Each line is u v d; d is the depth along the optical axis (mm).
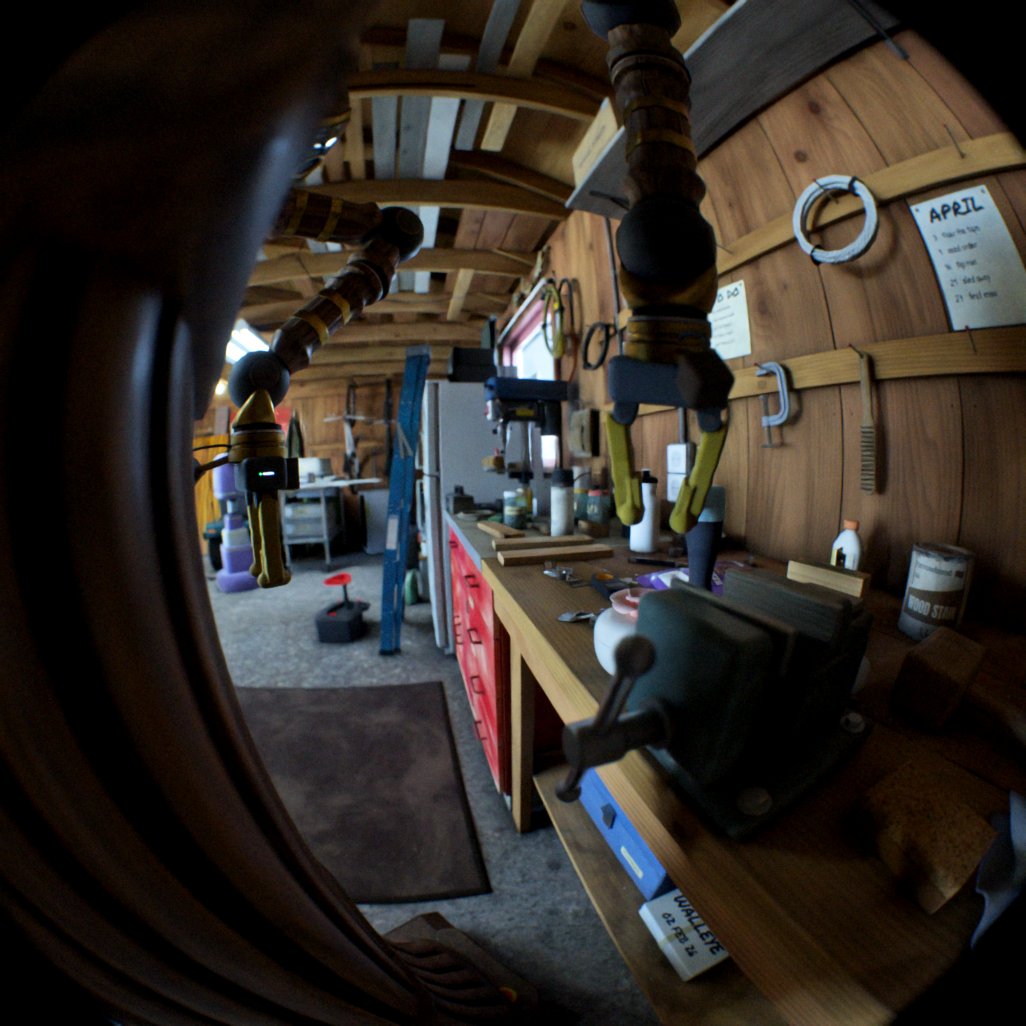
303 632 2410
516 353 3087
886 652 271
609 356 1437
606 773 328
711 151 611
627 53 121
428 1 374
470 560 1219
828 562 586
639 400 244
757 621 156
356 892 630
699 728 153
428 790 1104
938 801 60
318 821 879
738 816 140
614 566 763
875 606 394
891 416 412
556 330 1792
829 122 239
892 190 210
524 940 517
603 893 480
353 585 3550
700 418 239
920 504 369
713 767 143
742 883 106
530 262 2271
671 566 731
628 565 765
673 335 208
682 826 169
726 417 868
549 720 986
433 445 1985
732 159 560
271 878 65
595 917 572
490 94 730
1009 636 150
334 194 1296
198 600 89
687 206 168
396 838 866
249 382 305
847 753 154
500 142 1142
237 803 67
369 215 360
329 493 4360
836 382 510
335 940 77
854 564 442
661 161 160
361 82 613
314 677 1836
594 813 692
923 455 354
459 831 919
